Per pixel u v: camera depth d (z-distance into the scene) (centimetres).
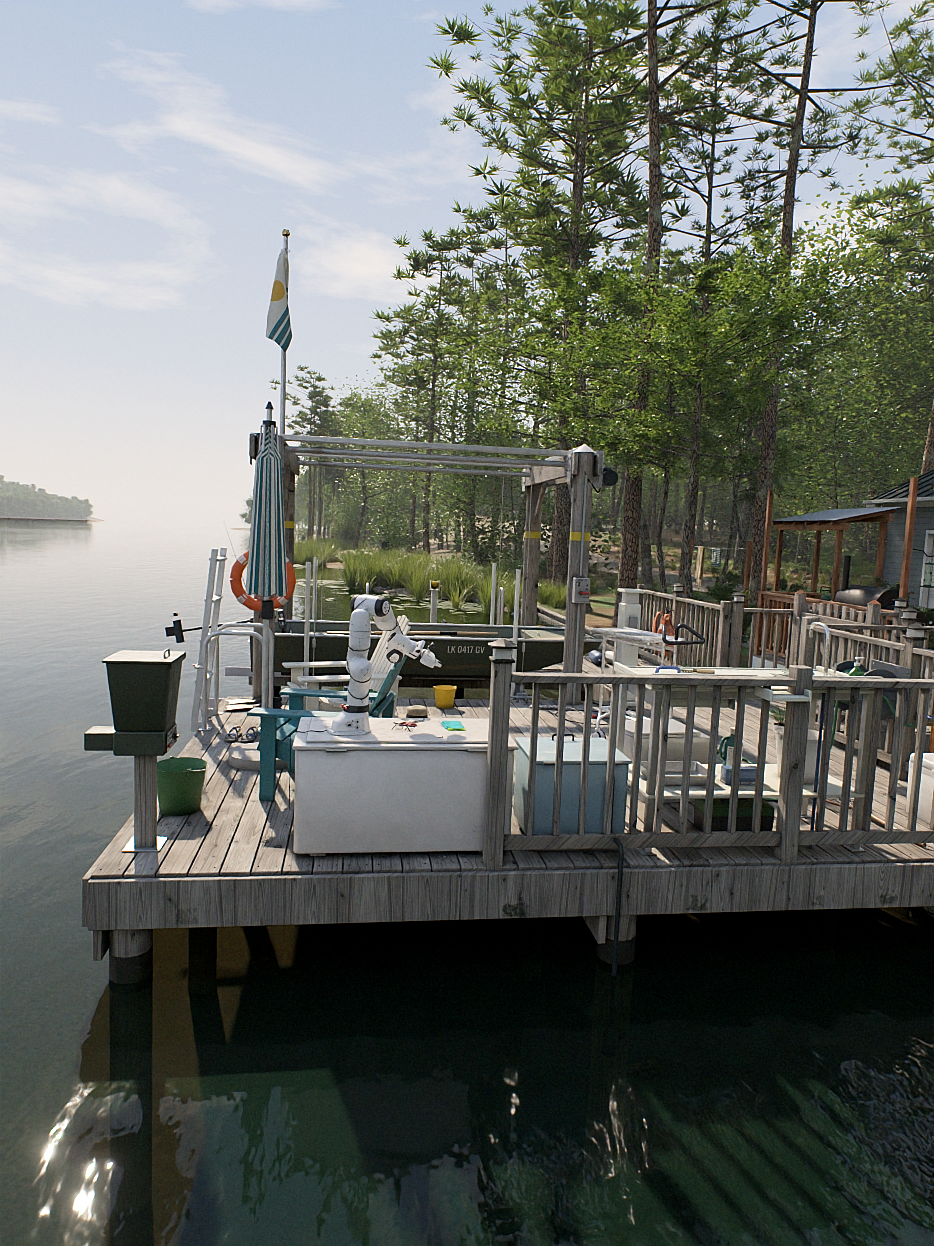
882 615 874.2
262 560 536.4
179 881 371.5
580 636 783.3
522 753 436.1
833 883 420.2
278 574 542.0
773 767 480.8
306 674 790.4
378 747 393.9
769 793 430.0
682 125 1721.3
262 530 534.7
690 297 1261.3
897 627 722.8
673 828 461.5
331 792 394.2
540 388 1819.4
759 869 413.2
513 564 3523.9
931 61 2324.1
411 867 392.3
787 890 416.8
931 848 446.4
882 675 567.1
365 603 412.7
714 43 1532.6
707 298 2212.3
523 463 787.2
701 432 2076.9
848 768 421.8
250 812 457.9
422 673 834.5
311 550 4716.8
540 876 396.6
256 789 498.1
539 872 396.7
